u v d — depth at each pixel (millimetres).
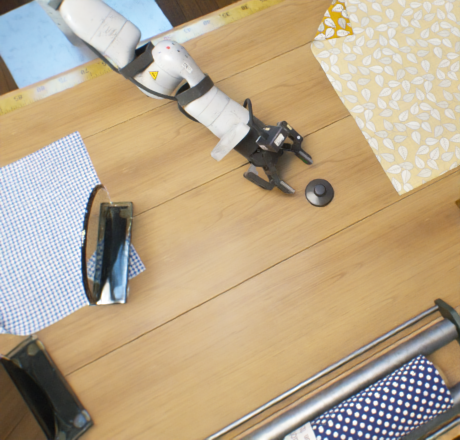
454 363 853
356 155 986
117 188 950
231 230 926
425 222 940
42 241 911
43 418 753
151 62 771
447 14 1113
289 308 878
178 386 830
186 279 892
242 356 849
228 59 1059
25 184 948
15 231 916
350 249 918
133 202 941
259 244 917
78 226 922
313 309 878
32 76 1251
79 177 956
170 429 807
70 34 1229
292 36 1084
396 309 882
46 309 868
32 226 920
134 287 885
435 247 924
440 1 1126
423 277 903
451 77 1055
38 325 856
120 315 868
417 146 996
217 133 834
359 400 739
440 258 916
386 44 1082
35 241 910
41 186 948
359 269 905
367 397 738
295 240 922
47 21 1310
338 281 897
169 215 933
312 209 944
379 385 753
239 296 883
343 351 855
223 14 1100
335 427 711
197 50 1065
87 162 967
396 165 980
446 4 1123
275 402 813
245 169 970
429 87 1045
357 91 1038
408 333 868
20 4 2137
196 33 1080
